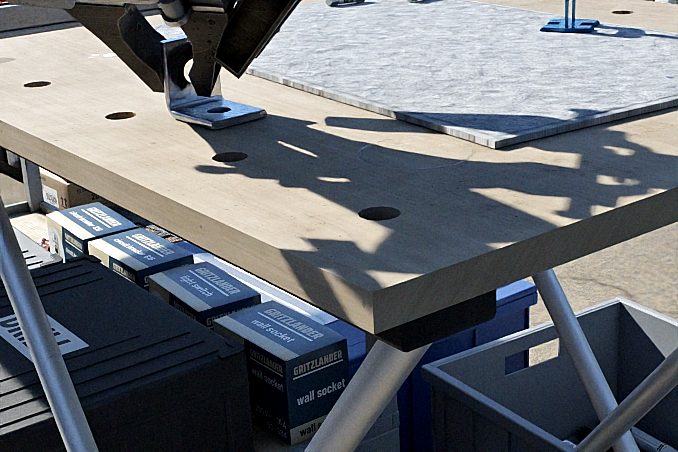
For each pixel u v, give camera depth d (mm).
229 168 614
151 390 1325
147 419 1328
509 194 553
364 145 644
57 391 895
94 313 1517
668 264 2552
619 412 1089
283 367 1435
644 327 1811
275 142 658
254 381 1501
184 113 709
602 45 849
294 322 1533
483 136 634
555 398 1819
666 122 661
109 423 1300
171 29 994
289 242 505
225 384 1386
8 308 1549
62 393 895
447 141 644
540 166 593
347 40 912
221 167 616
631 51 825
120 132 694
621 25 920
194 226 556
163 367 1358
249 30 671
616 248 2656
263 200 561
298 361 1440
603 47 843
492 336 1868
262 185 584
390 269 470
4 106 772
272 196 566
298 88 779
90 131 700
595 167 587
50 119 732
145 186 591
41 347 902
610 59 803
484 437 1589
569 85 736
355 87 758
